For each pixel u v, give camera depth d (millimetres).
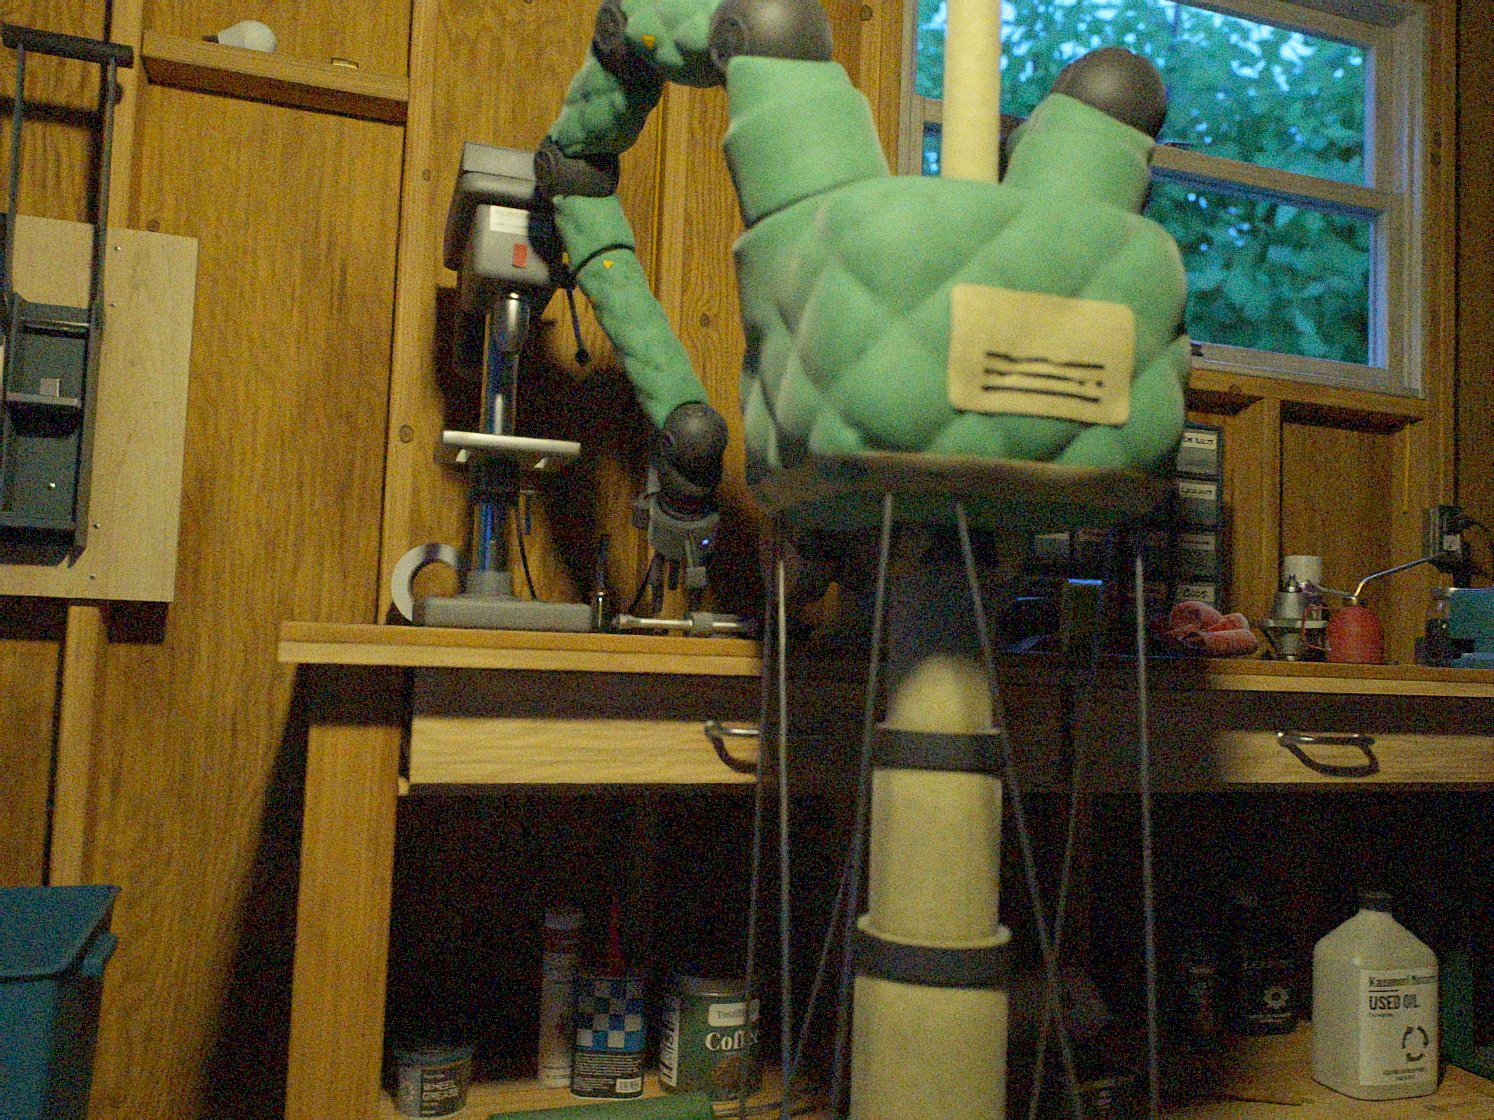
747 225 1100
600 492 1949
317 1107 1173
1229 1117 1623
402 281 1775
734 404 2030
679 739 1297
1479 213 2605
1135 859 2248
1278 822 2169
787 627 1407
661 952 1948
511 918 1873
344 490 1821
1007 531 1072
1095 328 954
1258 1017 1973
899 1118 1013
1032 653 1380
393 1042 1809
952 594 1052
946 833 1029
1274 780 1551
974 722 1052
